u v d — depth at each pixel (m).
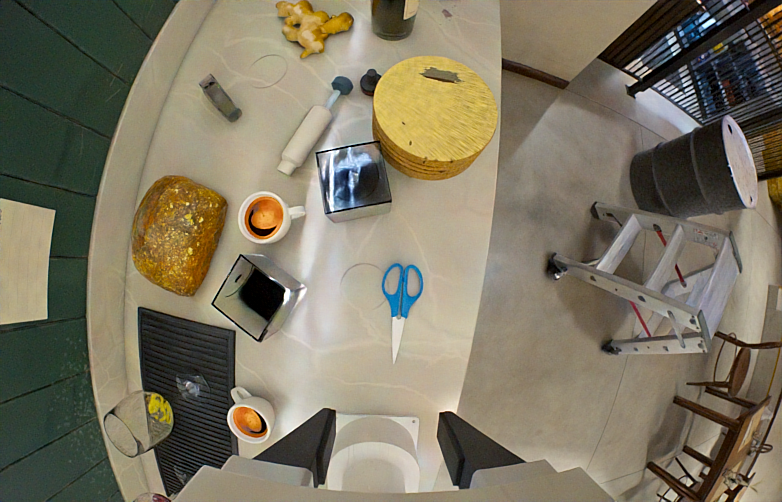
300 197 0.412
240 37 0.413
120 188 0.355
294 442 0.076
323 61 0.416
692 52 0.754
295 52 0.415
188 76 0.408
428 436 0.412
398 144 0.319
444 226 0.417
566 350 1.356
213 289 0.405
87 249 0.305
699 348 0.639
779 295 1.284
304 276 0.410
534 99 1.373
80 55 0.184
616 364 1.366
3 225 0.137
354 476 0.294
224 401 0.399
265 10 0.415
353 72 0.417
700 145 0.819
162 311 0.401
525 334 1.349
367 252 0.414
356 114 0.416
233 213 0.408
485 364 1.341
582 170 1.375
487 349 1.342
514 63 1.301
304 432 0.083
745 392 1.441
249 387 0.405
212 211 0.362
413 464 0.335
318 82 0.415
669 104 1.422
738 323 1.428
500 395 1.341
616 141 1.389
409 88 0.321
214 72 0.410
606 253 1.075
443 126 0.321
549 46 1.091
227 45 0.412
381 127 0.319
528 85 1.374
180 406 0.391
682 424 1.388
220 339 0.396
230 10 0.413
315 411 0.407
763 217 1.478
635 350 1.102
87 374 0.296
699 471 1.404
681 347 0.744
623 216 1.156
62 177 0.231
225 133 0.410
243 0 0.414
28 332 0.182
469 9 0.427
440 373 0.414
